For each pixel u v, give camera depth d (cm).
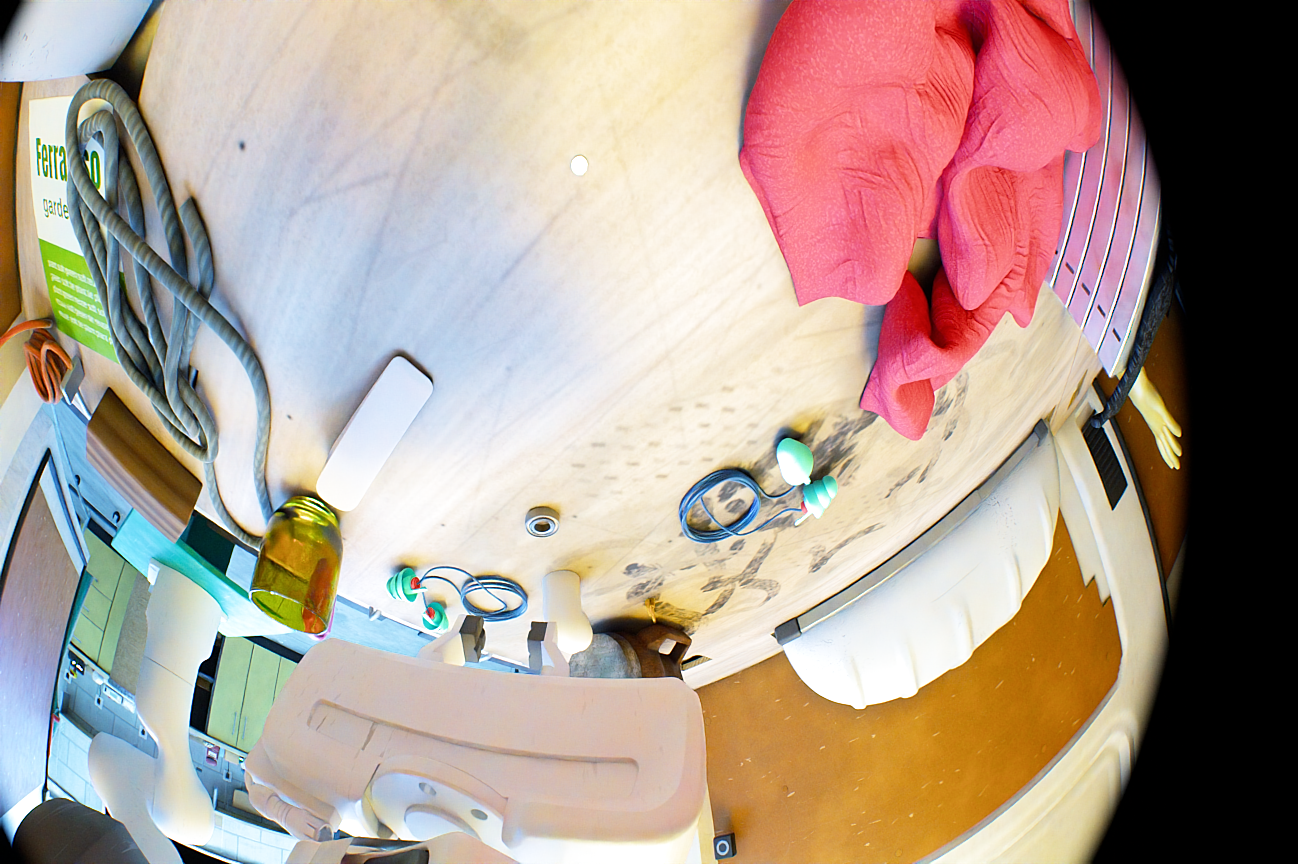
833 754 60.5
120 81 9.0
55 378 15.1
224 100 11.4
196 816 29.5
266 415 23.4
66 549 36.9
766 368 24.5
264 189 14.9
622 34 12.7
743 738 77.3
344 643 17.5
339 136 14.2
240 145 13.1
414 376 23.0
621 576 42.1
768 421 27.8
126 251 14.0
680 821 9.0
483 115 14.7
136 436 22.4
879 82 8.8
